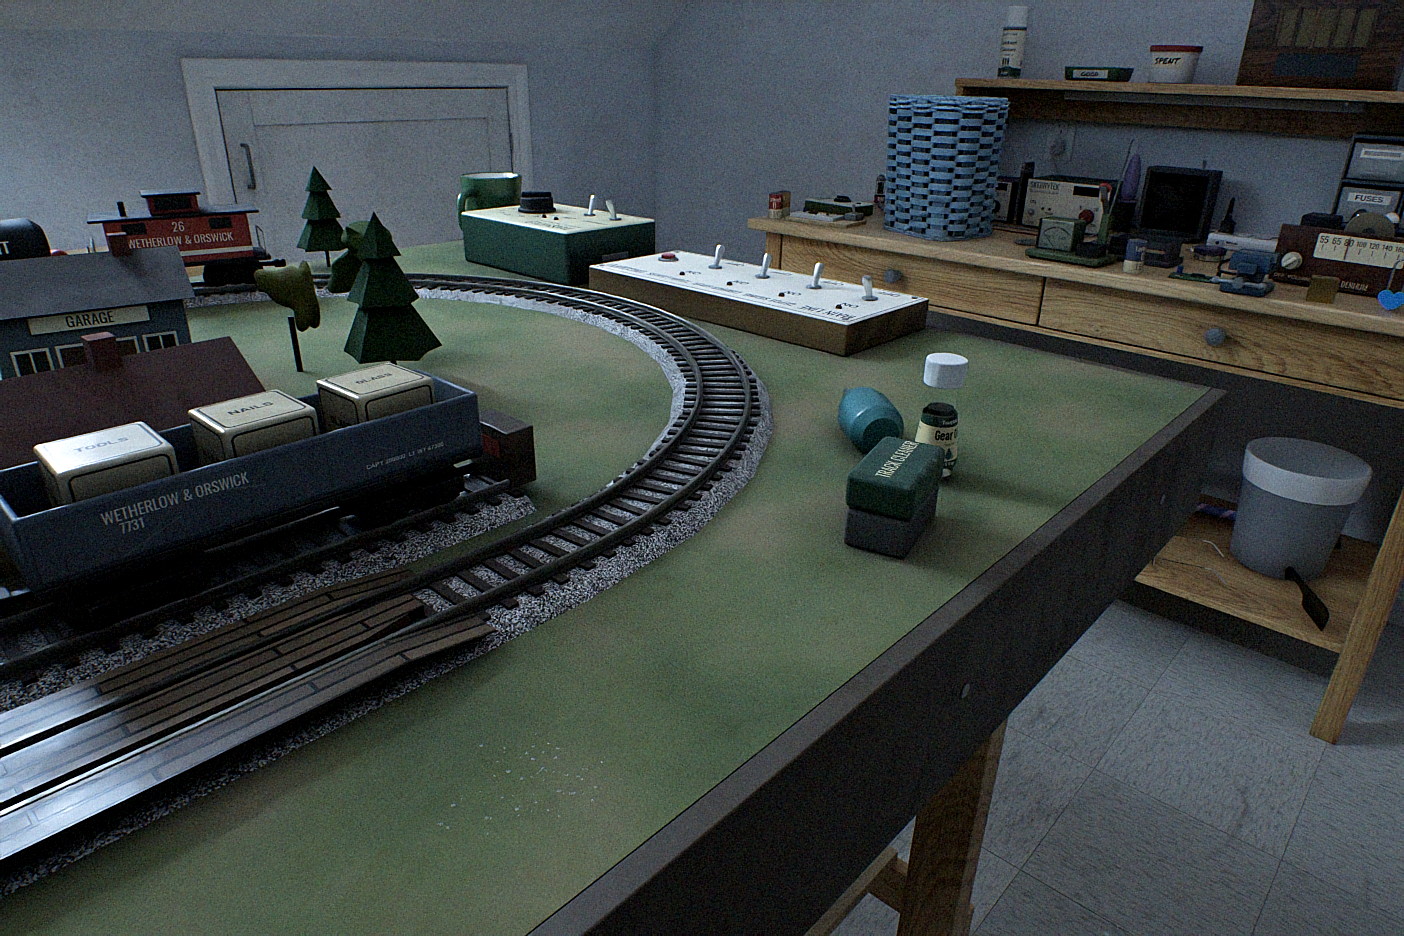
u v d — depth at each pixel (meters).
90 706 0.312
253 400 0.403
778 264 2.193
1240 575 1.814
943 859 0.936
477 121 2.626
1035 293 1.779
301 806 0.291
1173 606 2.071
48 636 0.359
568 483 0.524
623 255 1.038
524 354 0.760
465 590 0.401
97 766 0.289
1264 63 1.735
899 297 0.849
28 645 0.356
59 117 1.876
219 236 0.888
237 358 0.471
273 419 0.383
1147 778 1.555
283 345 0.773
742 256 3.032
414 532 0.451
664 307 0.900
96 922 0.249
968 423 0.627
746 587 0.421
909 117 1.894
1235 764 1.589
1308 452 1.856
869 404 0.560
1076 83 1.952
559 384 0.689
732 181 2.964
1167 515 0.668
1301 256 1.561
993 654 0.450
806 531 0.474
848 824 0.373
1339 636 1.616
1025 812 1.479
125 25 1.907
